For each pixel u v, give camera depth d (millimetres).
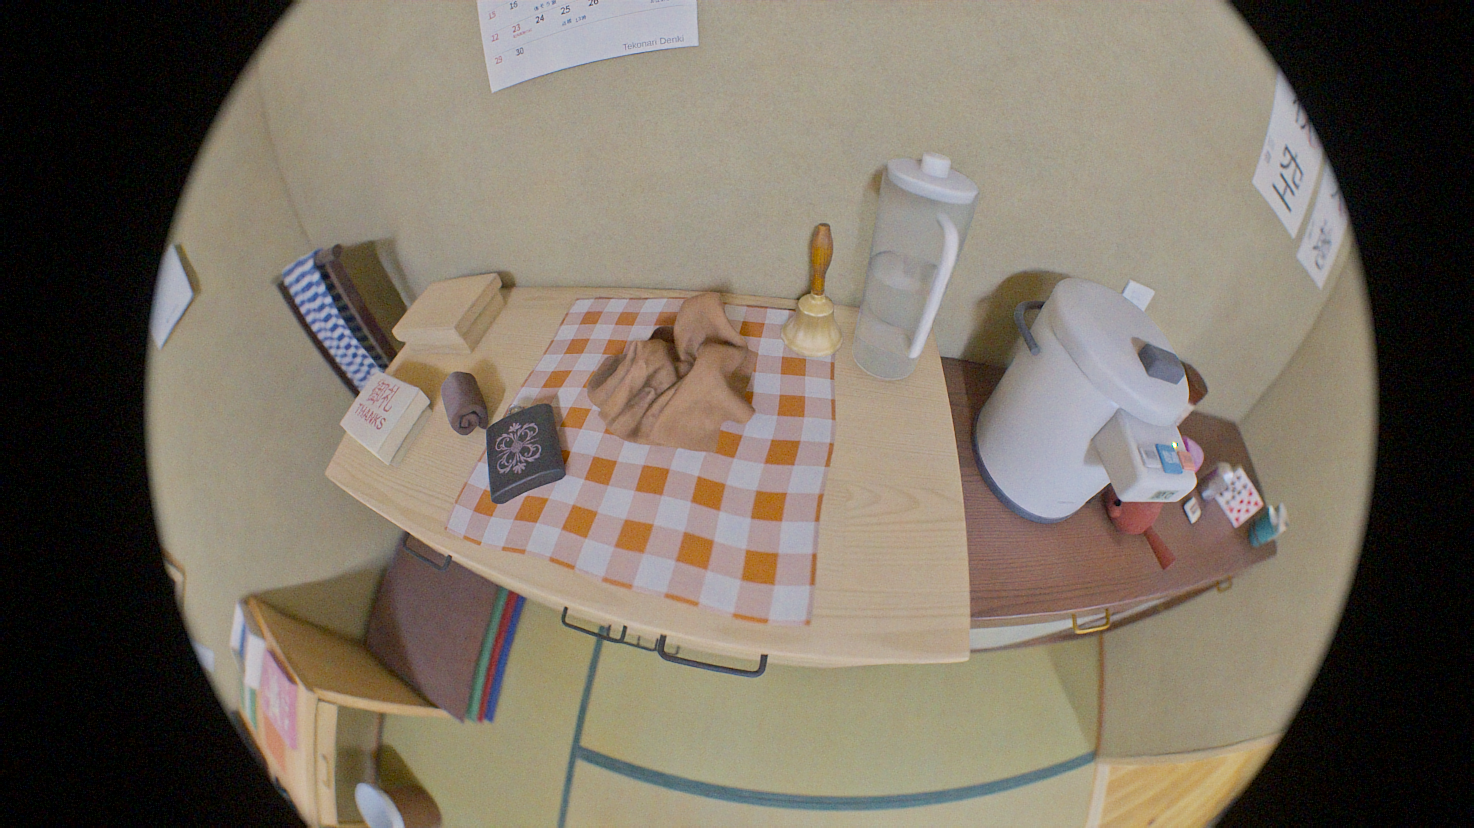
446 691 655
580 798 666
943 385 459
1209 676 340
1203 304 353
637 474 382
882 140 360
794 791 738
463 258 560
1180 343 429
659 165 422
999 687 886
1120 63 177
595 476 379
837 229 463
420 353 502
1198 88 127
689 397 366
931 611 296
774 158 401
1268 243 192
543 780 682
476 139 379
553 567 317
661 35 284
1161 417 232
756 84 331
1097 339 267
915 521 351
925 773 739
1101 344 263
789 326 496
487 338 518
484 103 335
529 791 642
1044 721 770
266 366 420
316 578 559
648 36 284
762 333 511
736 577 320
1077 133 275
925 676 948
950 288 497
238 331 297
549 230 510
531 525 340
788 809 698
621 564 323
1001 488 426
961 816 610
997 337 543
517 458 359
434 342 479
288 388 513
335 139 301
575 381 459
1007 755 724
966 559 324
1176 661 502
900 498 367
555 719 831
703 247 514
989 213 396
